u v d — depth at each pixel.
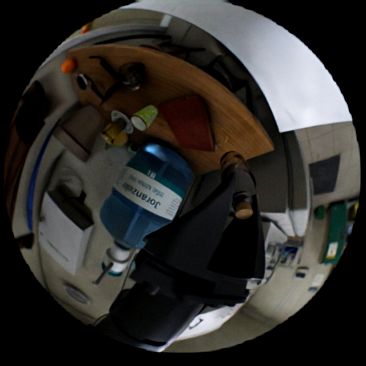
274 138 0.270
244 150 0.203
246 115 0.133
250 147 0.186
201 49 0.311
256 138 0.159
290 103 0.075
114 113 0.261
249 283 0.137
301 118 0.077
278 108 0.100
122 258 0.258
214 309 0.221
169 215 0.296
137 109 0.231
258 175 0.285
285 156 0.207
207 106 0.156
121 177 0.282
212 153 0.271
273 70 0.051
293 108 0.077
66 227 0.216
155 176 0.275
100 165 0.448
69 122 0.196
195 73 0.106
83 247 0.271
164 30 0.188
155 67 0.110
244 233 0.066
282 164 0.209
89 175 0.413
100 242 0.365
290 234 0.276
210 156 0.287
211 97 0.136
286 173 0.187
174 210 0.314
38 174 0.161
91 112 0.267
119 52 0.073
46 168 0.224
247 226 0.068
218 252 0.074
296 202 0.130
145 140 0.374
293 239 0.283
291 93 0.060
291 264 0.648
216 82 0.112
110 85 0.163
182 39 0.275
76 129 0.224
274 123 0.287
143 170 0.274
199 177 0.673
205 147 0.243
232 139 0.196
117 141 0.362
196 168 0.392
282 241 0.255
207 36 0.212
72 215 0.274
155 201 0.263
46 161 0.213
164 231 0.087
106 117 0.324
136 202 0.244
